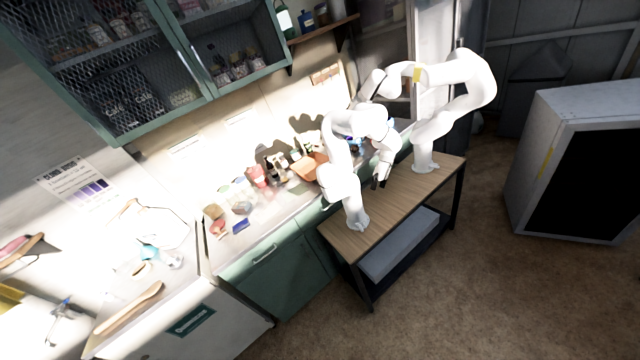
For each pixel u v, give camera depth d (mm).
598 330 833
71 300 1014
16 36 490
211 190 1217
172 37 660
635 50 1376
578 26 1533
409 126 1204
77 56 564
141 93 725
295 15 1102
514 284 1085
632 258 965
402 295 1254
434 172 1089
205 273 897
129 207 1014
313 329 1281
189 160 1089
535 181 1039
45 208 835
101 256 1021
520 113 1810
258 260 919
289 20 972
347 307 1314
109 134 665
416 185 1061
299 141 1430
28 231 829
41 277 909
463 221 1490
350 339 1168
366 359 1070
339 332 1217
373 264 1235
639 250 977
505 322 980
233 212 1131
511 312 1000
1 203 753
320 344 1201
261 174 1209
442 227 1364
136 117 740
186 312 882
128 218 1029
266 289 1071
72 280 986
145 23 659
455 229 1465
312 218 1058
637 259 954
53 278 937
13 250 743
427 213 1383
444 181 1039
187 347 961
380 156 997
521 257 1172
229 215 1132
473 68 666
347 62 1399
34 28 634
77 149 827
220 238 991
